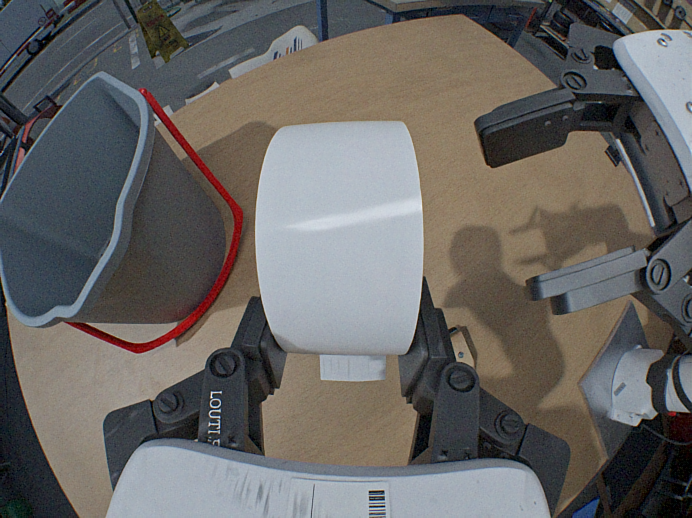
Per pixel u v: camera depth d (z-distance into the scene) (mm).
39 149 220
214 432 52
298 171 70
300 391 372
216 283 407
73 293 277
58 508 653
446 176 468
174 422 56
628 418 293
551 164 484
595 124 68
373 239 66
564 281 58
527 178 471
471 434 53
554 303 68
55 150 248
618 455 810
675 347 962
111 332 391
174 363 380
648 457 729
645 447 770
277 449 345
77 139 277
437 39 608
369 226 66
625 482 712
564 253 425
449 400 61
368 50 579
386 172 68
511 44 1129
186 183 298
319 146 74
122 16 1922
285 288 71
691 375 146
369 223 66
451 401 61
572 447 315
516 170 475
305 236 68
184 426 59
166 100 1566
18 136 465
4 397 880
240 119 513
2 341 1029
